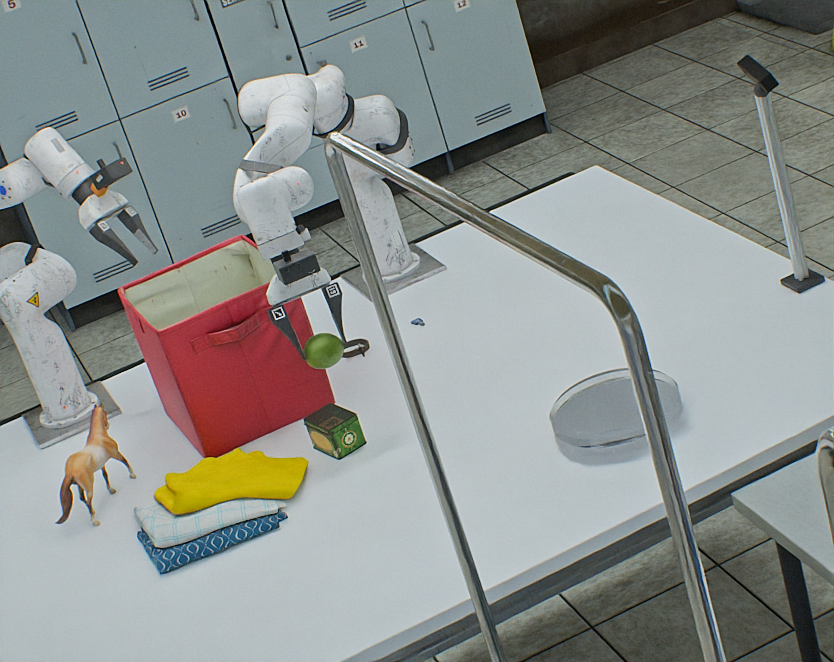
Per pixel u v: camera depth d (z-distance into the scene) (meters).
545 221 3.945
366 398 3.446
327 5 6.306
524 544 2.864
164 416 3.613
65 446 3.614
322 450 3.303
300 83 3.381
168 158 6.272
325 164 6.490
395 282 3.852
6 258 3.671
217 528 3.101
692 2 7.386
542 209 4.006
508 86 6.652
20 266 3.678
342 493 3.158
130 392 3.754
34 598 3.123
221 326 3.309
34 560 3.241
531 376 3.345
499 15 6.552
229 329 3.294
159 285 3.527
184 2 6.119
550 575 2.834
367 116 3.650
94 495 3.398
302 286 3.166
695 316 3.376
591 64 7.306
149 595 3.032
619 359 3.311
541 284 3.675
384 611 2.805
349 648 2.743
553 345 3.429
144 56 6.129
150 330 3.307
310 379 3.415
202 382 3.326
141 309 3.528
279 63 6.311
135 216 3.526
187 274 3.544
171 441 3.508
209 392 3.338
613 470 2.984
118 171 3.441
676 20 7.383
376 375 3.519
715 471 2.897
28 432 3.718
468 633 2.807
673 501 1.769
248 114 3.400
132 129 6.194
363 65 6.423
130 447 3.533
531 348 3.443
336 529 3.058
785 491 2.772
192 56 6.189
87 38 6.037
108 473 3.462
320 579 2.935
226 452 3.392
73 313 6.364
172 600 2.999
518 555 2.841
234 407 3.370
